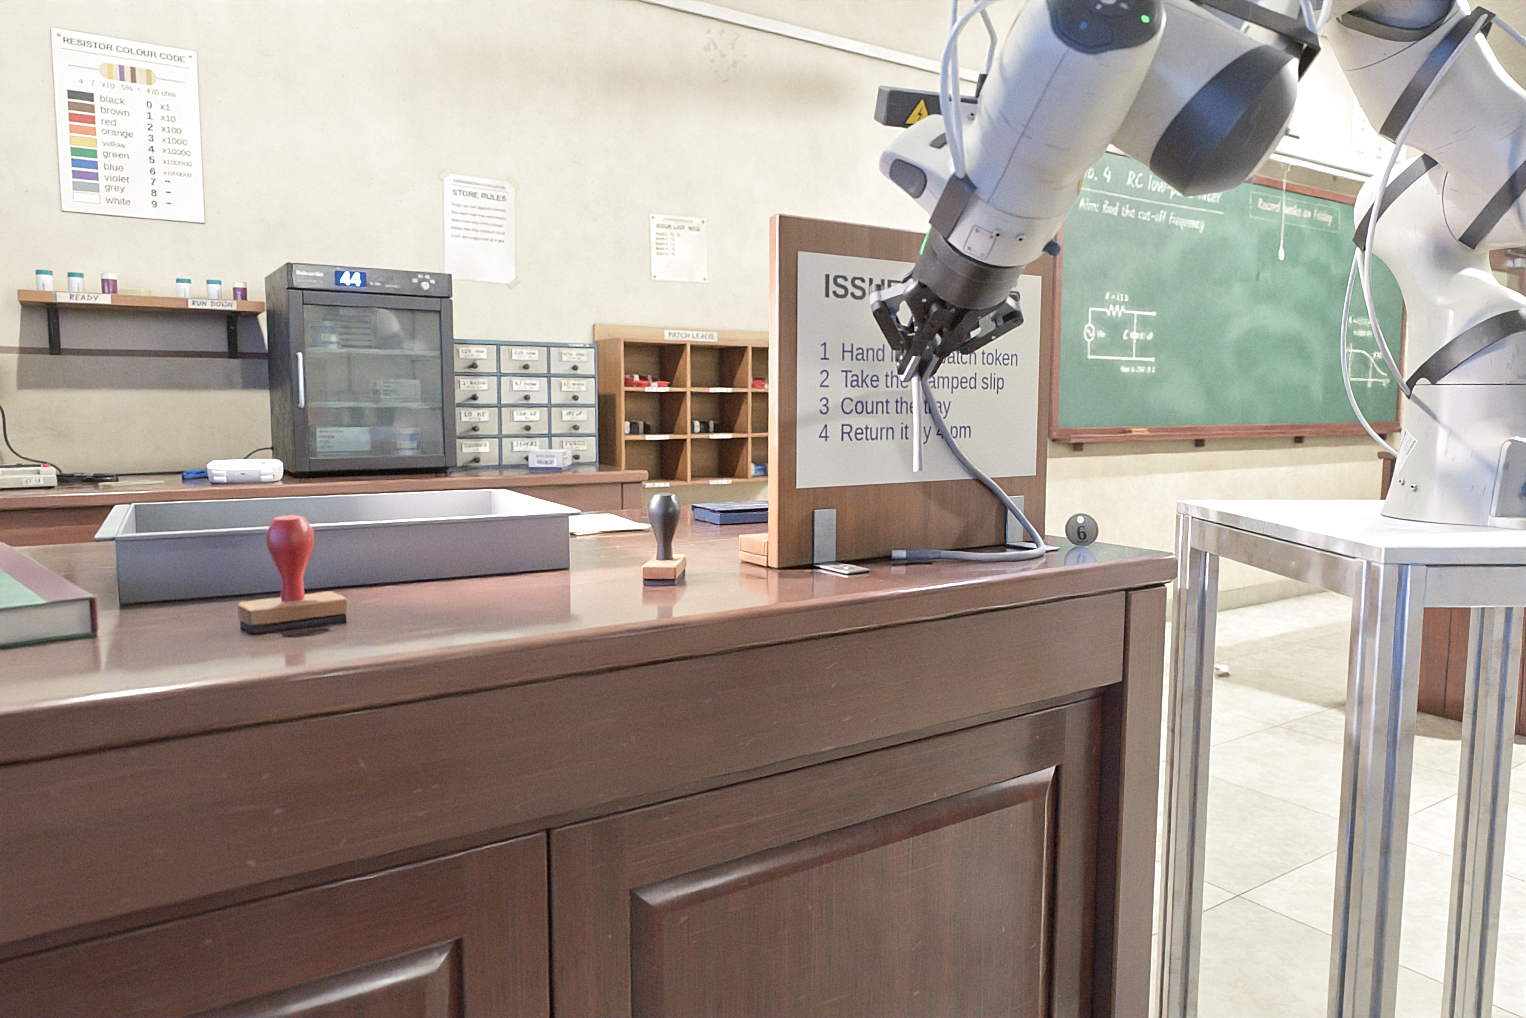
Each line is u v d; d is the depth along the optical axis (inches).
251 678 21.24
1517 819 102.83
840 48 142.03
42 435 95.65
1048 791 37.25
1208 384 195.67
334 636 24.55
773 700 28.97
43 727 19.16
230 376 103.97
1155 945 78.84
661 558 32.28
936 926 34.46
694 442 134.44
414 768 23.45
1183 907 50.59
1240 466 205.60
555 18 119.65
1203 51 24.80
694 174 131.53
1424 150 39.15
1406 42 37.17
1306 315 212.82
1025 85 23.49
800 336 34.02
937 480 38.02
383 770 23.06
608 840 27.27
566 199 122.26
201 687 20.70
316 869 22.46
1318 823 101.80
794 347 33.94
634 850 27.75
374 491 91.82
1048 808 37.35
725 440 135.23
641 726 26.67
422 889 24.58
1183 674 49.43
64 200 94.97
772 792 30.20
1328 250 215.48
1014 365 39.78
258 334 105.07
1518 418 39.90
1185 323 190.07
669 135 129.10
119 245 97.77
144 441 100.26
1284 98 24.77
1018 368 39.92
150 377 100.09
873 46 144.98
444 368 100.30
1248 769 116.78
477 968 25.51
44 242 94.51
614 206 125.76
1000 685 34.16
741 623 27.77
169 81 98.79
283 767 21.87
